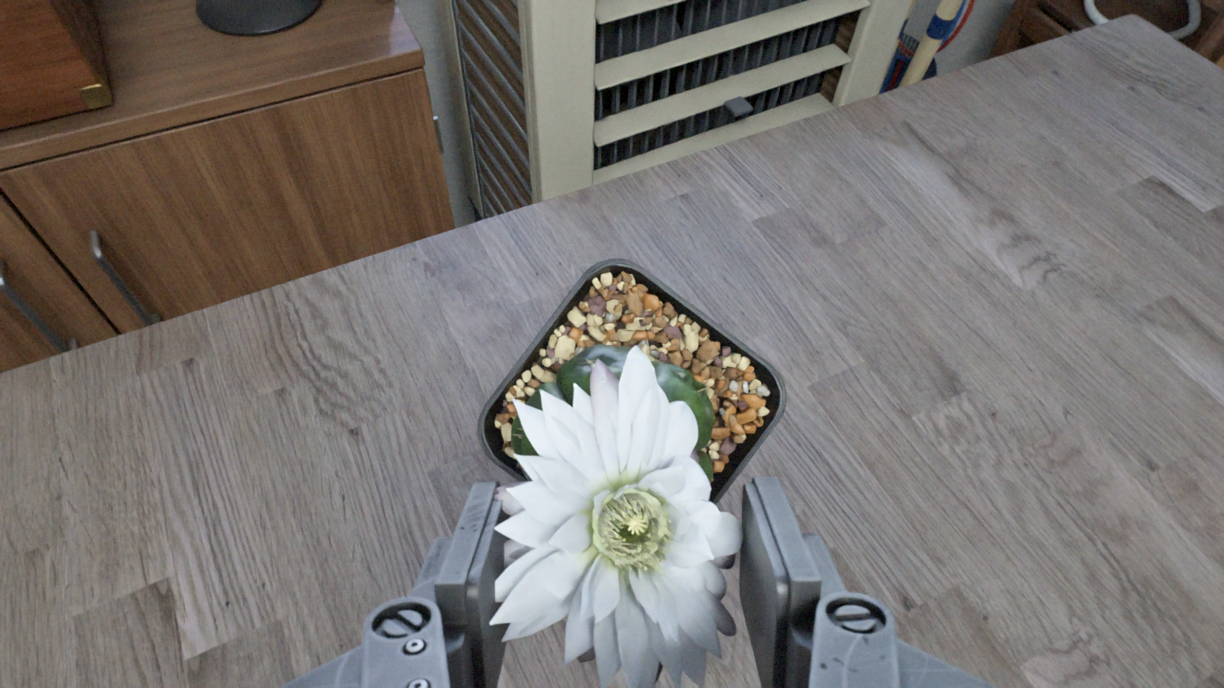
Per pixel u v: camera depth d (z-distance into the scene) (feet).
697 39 3.088
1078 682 1.528
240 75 2.509
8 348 2.798
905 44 4.935
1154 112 2.636
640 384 0.520
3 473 1.722
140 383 1.872
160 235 2.726
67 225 2.544
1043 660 1.551
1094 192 2.386
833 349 1.997
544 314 2.036
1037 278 2.166
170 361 1.913
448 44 3.539
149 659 1.501
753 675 1.517
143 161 2.495
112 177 2.489
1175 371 1.988
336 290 2.063
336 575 1.609
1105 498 1.768
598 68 2.952
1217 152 2.519
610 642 0.489
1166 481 1.799
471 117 3.748
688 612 0.505
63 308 2.774
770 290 2.109
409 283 2.085
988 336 2.038
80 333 2.888
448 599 0.418
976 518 1.729
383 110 2.747
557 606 0.498
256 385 1.879
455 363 1.935
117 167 2.471
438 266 2.125
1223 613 1.619
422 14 3.916
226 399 1.853
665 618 0.481
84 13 2.453
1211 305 2.126
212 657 1.507
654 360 0.819
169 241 2.761
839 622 0.397
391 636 0.391
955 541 1.695
